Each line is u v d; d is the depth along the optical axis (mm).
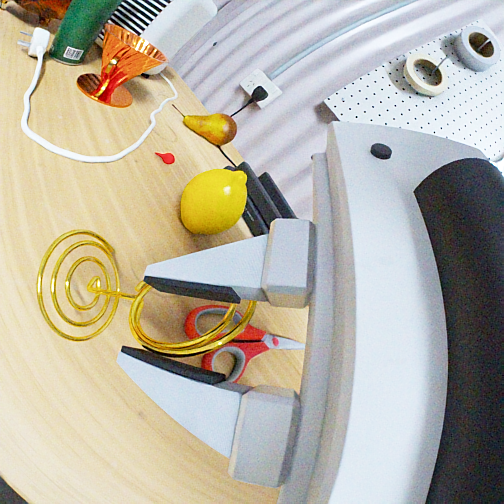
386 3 223
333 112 396
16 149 79
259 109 476
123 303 124
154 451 82
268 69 435
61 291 91
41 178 99
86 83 161
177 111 349
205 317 178
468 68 199
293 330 289
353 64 358
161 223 190
